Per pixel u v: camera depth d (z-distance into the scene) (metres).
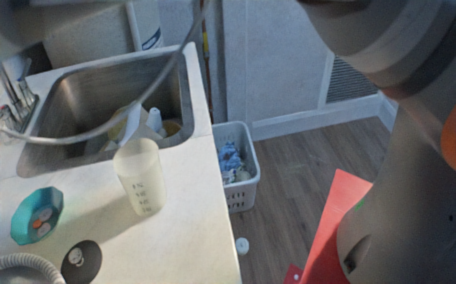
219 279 0.350
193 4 1.263
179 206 0.427
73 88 0.738
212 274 0.355
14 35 0.150
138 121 0.760
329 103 1.854
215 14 1.316
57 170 0.483
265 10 1.362
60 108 0.679
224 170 1.562
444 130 0.250
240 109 1.634
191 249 0.379
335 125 1.952
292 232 1.406
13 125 0.531
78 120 0.776
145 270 0.360
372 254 0.474
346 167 1.686
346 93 1.853
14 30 0.147
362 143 1.822
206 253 0.374
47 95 0.656
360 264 0.500
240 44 1.388
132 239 0.391
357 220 0.524
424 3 0.191
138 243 0.387
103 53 0.806
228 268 0.359
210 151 0.506
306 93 1.748
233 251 0.375
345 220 0.582
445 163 0.387
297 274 1.248
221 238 0.389
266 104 1.723
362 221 0.504
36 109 0.614
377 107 1.968
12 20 0.141
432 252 0.397
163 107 0.853
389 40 0.213
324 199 1.534
